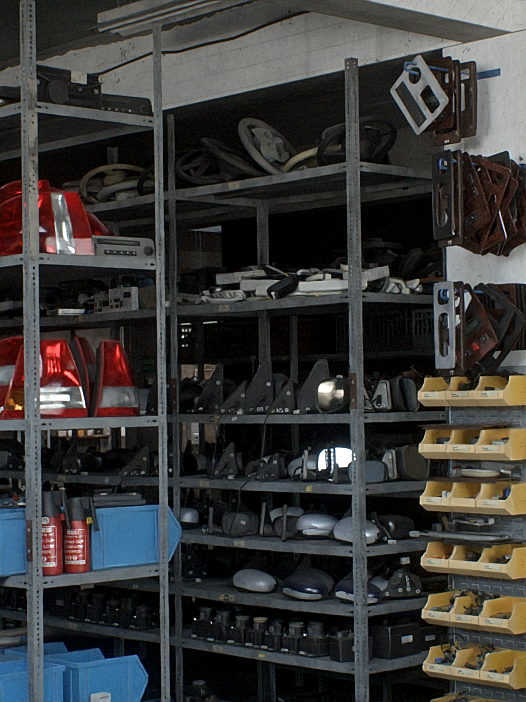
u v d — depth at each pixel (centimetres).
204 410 757.6
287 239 1377.5
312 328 1329.8
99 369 613.8
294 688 1031.6
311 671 792.7
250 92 771.1
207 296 757.1
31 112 586.6
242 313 800.1
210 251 2362.8
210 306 749.0
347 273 696.9
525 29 647.4
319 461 712.2
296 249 1369.3
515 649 647.7
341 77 738.1
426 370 1260.4
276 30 754.8
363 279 688.8
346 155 683.9
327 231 1342.0
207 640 749.3
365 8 606.7
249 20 768.7
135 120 619.4
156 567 619.8
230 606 1130.1
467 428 641.2
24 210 586.6
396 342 1194.1
